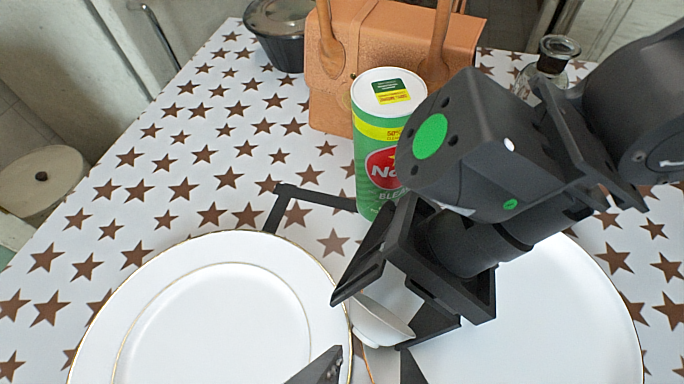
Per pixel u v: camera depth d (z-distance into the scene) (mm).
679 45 154
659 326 342
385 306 353
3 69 853
